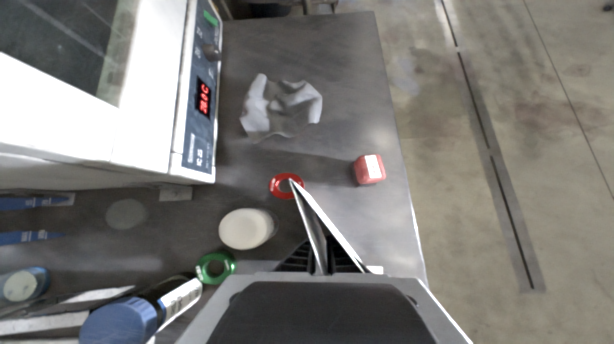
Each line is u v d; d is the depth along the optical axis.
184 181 0.246
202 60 0.275
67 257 0.278
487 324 0.986
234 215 0.223
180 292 0.220
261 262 0.266
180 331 0.249
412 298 0.058
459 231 1.098
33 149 0.106
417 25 1.461
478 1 1.493
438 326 0.050
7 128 0.095
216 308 0.057
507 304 1.004
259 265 0.265
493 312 0.998
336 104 0.320
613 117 1.225
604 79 1.291
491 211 1.118
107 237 0.282
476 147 1.213
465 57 1.376
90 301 0.262
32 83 0.105
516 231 1.087
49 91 0.112
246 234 0.216
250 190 0.291
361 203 0.279
